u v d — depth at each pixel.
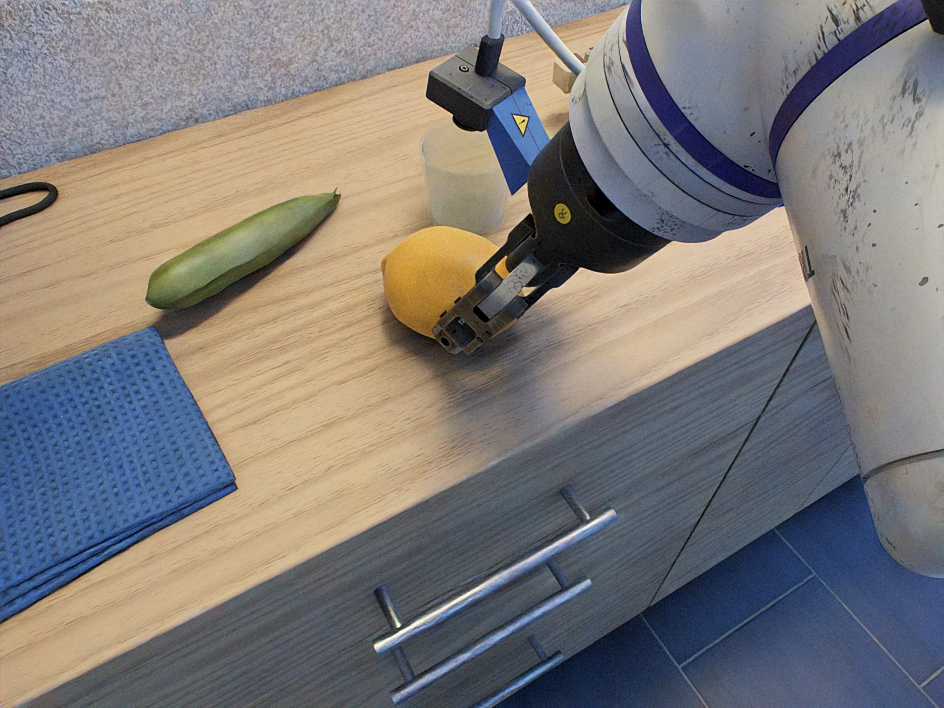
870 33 0.162
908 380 0.149
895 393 0.152
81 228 0.539
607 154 0.265
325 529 0.378
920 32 0.153
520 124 0.333
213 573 0.362
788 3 0.186
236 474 0.399
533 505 0.501
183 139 0.617
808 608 1.143
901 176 0.153
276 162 0.595
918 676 1.075
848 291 0.166
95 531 0.368
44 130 0.583
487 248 0.426
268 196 0.565
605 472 0.531
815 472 0.977
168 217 0.548
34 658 0.334
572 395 0.436
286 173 0.585
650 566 0.848
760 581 1.172
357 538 0.381
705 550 0.959
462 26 0.717
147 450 0.401
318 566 0.380
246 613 0.375
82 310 0.483
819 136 0.174
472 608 0.596
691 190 0.251
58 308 0.484
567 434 0.429
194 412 0.422
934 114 0.148
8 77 0.543
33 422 0.409
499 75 0.334
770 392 0.606
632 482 0.582
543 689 1.063
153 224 0.542
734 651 1.099
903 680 1.072
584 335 0.468
